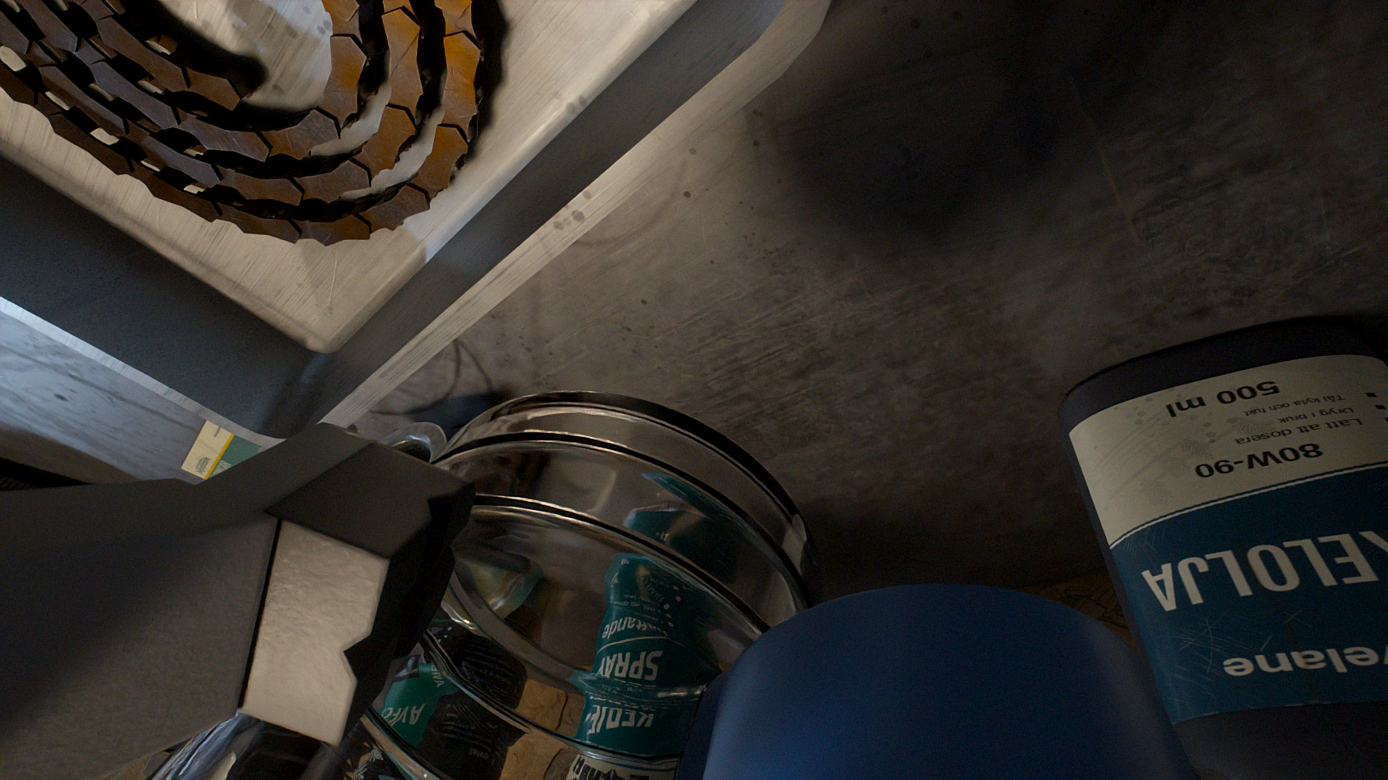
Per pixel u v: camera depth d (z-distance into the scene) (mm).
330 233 208
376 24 169
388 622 54
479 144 192
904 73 167
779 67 127
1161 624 176
